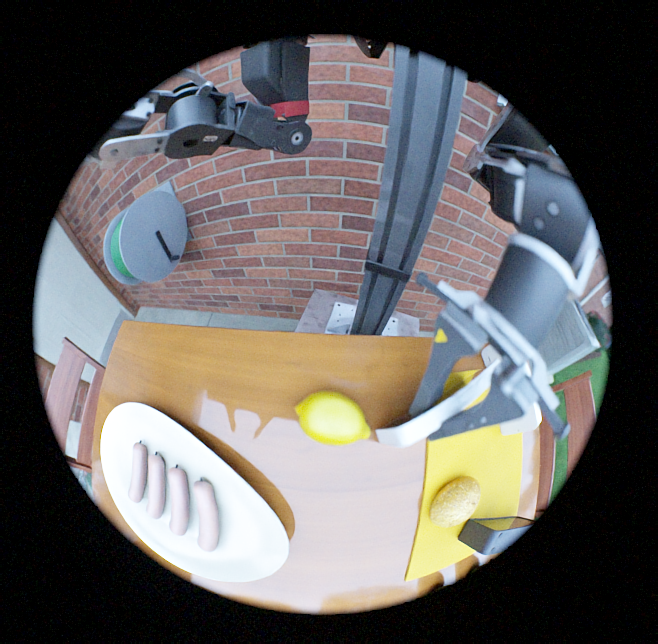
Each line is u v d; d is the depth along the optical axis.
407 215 0.155
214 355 0.214
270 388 0.196
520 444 0.112
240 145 0.114
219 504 0.104
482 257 0.534
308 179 0.437
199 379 0.195
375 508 0.117
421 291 0.798
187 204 0.466
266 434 0.168
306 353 0.220
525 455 0.098
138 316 1.145
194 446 0.132
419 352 0.219
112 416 0.113
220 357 0.213
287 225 0.596
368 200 0.481
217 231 0.606
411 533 0.085
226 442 0.157
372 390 0.196
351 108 0.211
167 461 0.120
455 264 0.615
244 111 0.073
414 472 0.138
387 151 0.103
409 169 0.111
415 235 0.178
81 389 0.380
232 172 0.392
